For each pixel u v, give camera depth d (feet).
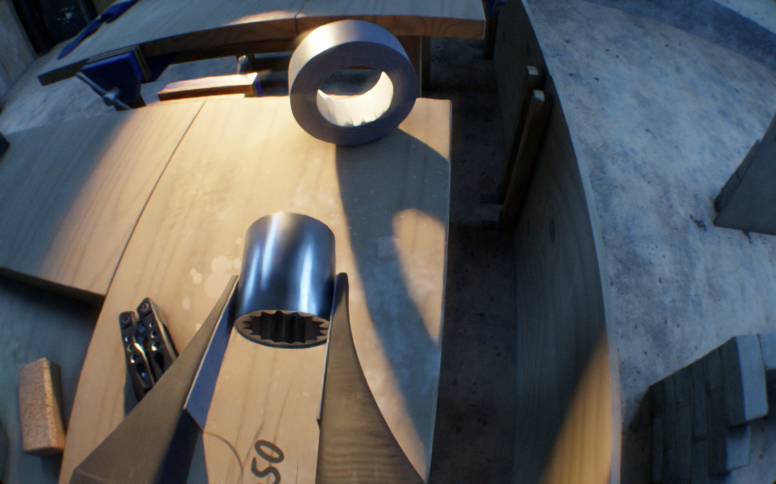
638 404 3.263
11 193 1.472
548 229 3.028
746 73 7.119
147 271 1.165
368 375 0.974
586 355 1.991
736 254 4.102
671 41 7.513
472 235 4.472
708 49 7.586
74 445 0.824
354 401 0.393
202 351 0.456
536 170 3.496
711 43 7.880
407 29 2.099
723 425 1.994
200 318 1.071
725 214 4.162
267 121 1.528
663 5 7.682
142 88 6.815
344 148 1.412
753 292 3.755
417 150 1.391
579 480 1.684
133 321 0.982
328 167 1.365
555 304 2.682
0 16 7.177
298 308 0.510
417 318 1.054
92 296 1.149
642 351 3.570
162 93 1.765
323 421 0.374
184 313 1.080
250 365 0.994
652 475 2.778
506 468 3.092
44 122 6.837
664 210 4.562
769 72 7.490
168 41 2.214
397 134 1.441
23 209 1.389
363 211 1.254
